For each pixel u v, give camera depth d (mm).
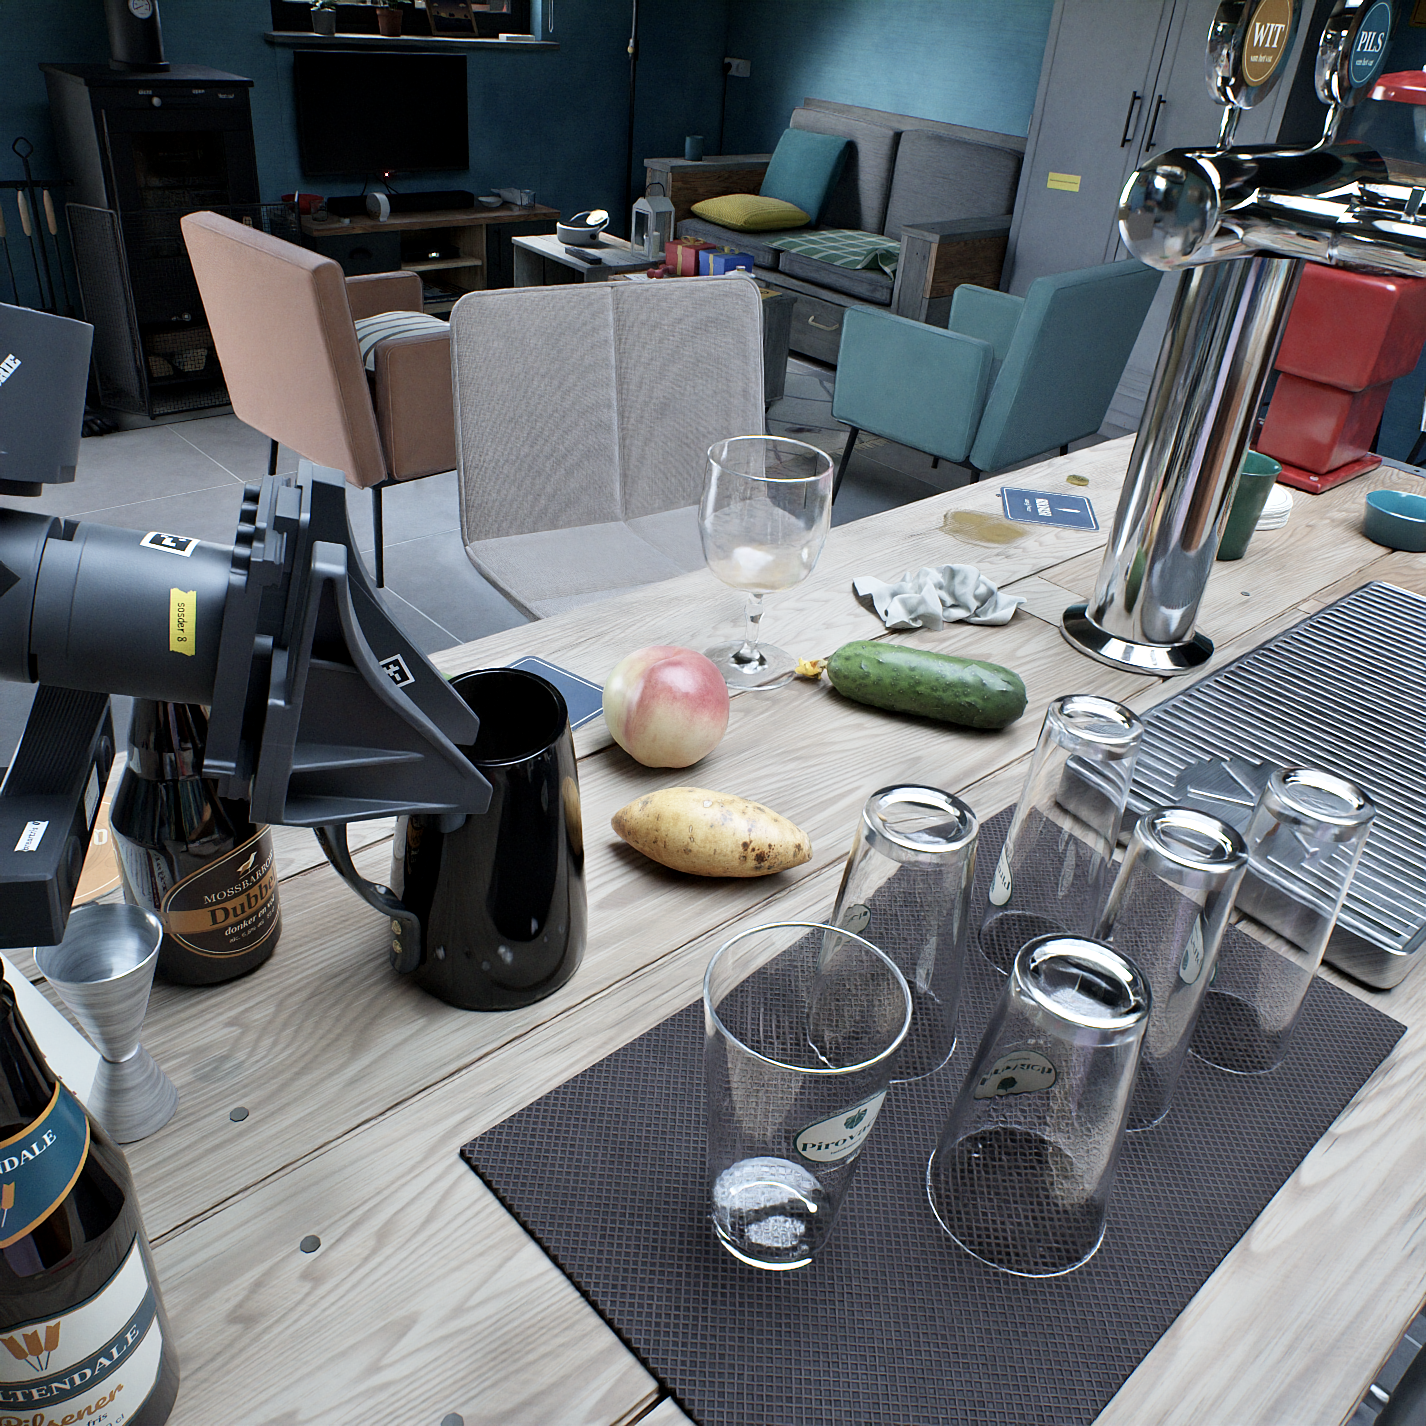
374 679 415
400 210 4905
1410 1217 548
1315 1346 492
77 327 389
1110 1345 480
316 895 671
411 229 4811
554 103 5444
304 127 4636
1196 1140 570
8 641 390
